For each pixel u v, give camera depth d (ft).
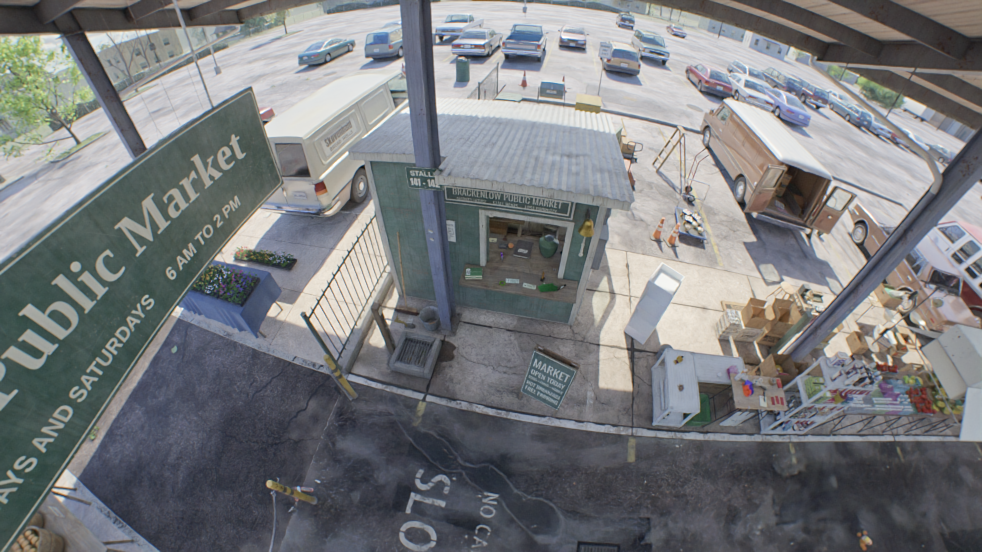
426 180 9.994
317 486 10.750
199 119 2.608
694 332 15.919
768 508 9.836
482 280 13.876
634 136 31.058
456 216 12.788
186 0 9.803
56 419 1.482
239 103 3.083
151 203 2.293
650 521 10.196
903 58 6.671
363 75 23.083
